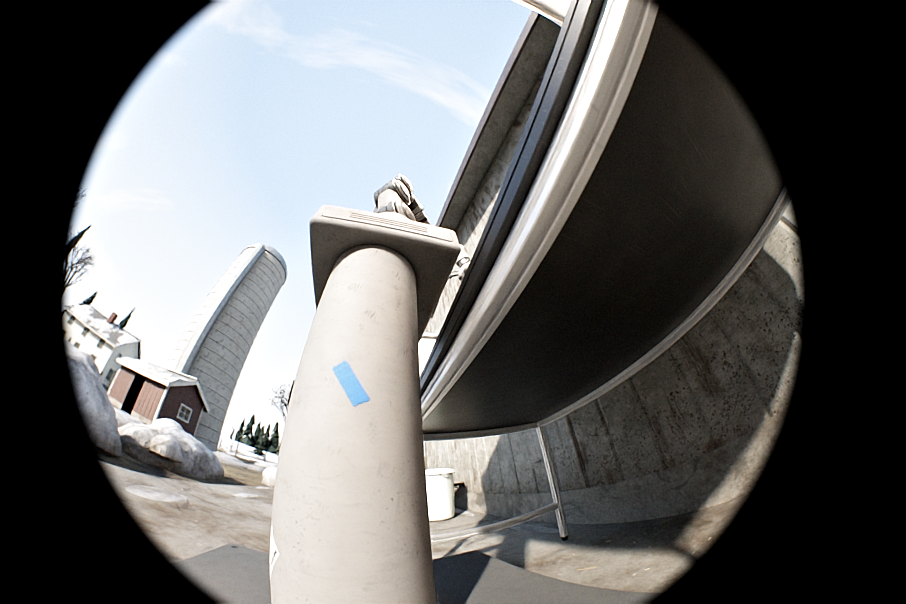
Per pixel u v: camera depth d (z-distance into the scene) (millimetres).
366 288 289
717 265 255
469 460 2080
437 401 450
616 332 385
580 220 194
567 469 925
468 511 1737
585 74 88
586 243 216
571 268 243
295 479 128
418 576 98
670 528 242
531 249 191
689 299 338
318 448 147
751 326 255
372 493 133
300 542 89
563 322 327
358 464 146
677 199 163
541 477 1088
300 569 72
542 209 155
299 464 137
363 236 354
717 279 294
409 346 275
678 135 108
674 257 235
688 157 121
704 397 387
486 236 231
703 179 134
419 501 157
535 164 154
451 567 214
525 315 302
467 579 168
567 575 301
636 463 568
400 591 80
